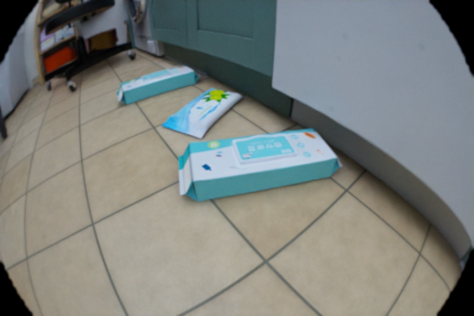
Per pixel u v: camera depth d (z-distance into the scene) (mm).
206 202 341
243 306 220
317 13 251
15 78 768
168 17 692
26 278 174
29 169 390
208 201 342
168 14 681
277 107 540
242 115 538
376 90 239
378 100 243
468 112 111
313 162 338
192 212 326
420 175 219
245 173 320
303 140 377
